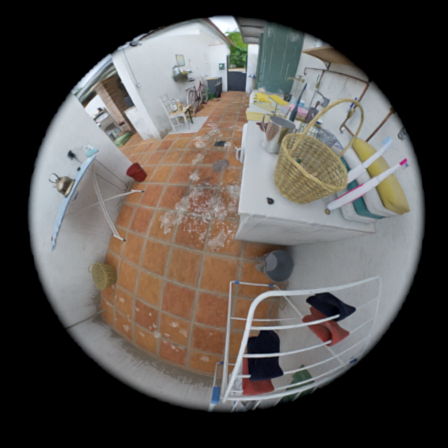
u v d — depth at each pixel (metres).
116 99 1.153
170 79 1.245
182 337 0.698
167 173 1.479
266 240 0.765
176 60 0.980
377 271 0.158
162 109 1.533
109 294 0.810
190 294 0.898
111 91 0.871
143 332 0.670
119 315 0.713
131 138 2.203
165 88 1.290
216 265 1.007
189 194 1.317
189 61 1.297
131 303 0.809
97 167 0.790
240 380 0.145
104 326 0.530
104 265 0.833
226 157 1.544
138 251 1.059
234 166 1.465
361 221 0.212
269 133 0.274
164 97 1.409
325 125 0.482
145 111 1.207
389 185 0.081
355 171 0.139
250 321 0.136
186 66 1.355
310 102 0.544
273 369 0.087
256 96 0.664
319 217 0.240
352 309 0.107
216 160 1.524
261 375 0.075
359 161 0.157
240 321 0.782
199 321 0.786
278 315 0.762
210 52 1.656
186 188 1.353
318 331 0.142
